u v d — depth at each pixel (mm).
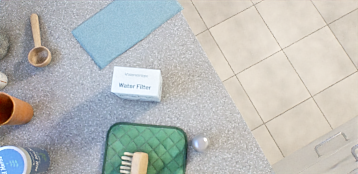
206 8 1764
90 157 726
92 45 774
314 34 1731
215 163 722
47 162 705
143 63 768
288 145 1618
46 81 761
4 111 719
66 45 778
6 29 787
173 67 766
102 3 799
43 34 784
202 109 746
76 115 745
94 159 725
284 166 1347
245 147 728
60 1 800
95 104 749
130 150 719
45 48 751
